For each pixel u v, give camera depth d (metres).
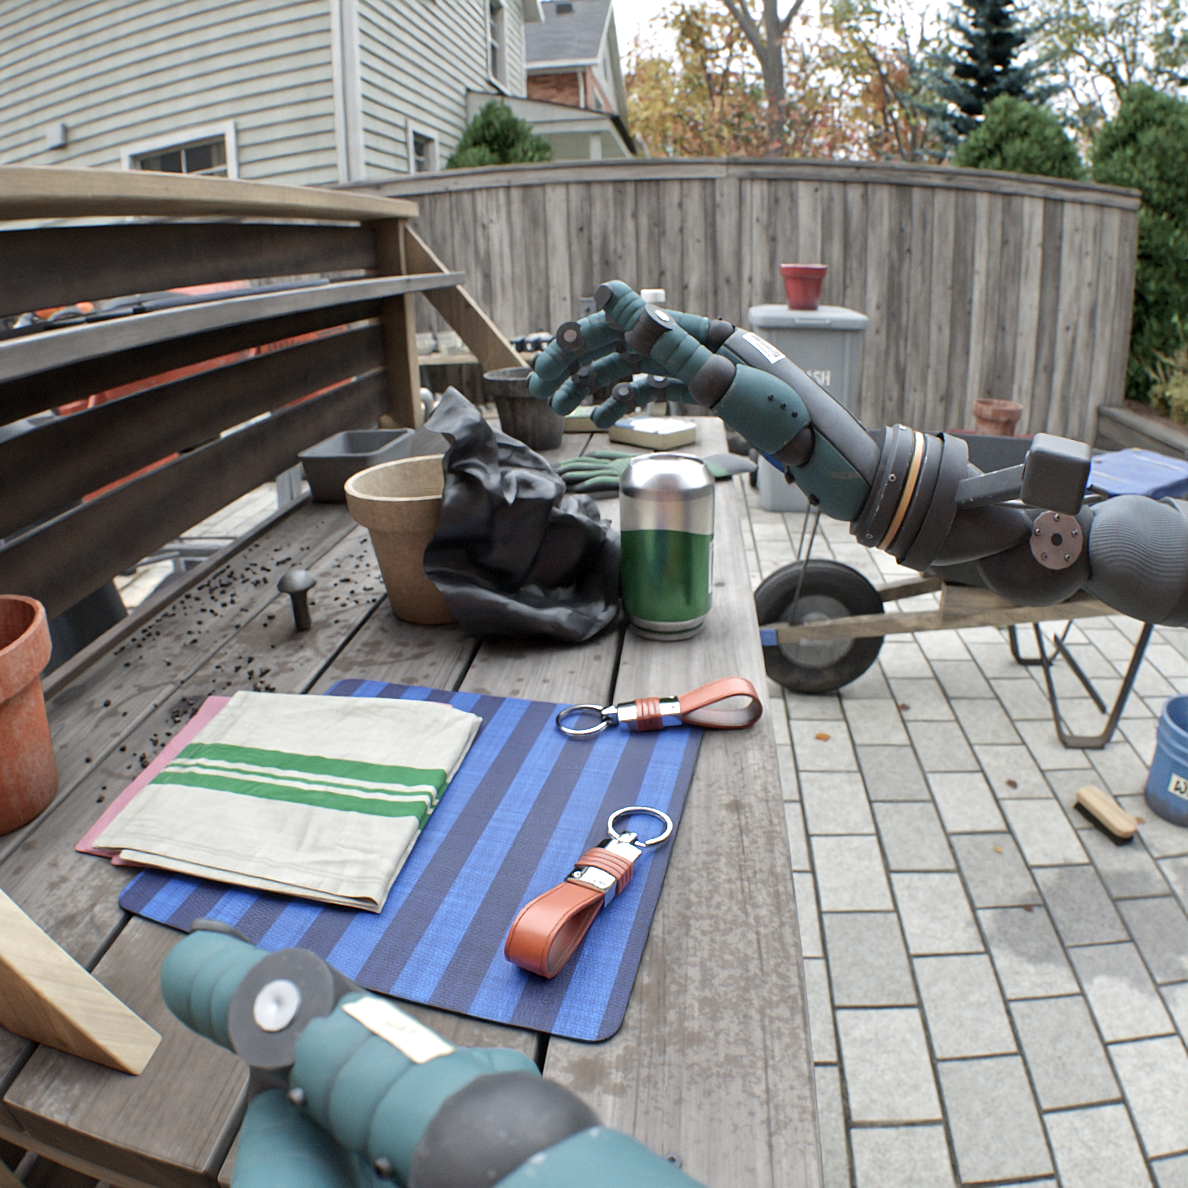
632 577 0.564
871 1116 1.074
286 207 0.831
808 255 4.704
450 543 0.543
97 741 0.466
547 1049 0.299
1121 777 1.792
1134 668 1.839
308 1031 0.086
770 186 4.566
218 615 0.645
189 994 0.097
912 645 2.516
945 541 0.346
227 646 0.590
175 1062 0.257
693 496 0.532
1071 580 0.335
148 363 0.680
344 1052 0.083
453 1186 0.068
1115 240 4.352
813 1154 0.226
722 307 4.884
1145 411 4.988
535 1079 0.079
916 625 2.017
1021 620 1.914
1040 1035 1.159
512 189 4.750
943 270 4.620
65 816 0.394
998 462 2.206
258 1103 0.096
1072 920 1.392
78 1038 0.245
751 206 4.637
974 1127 1.022
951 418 4.980
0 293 0.485
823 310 3.509
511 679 0.534
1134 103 4.837
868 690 2.277
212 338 0.784
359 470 0.906
